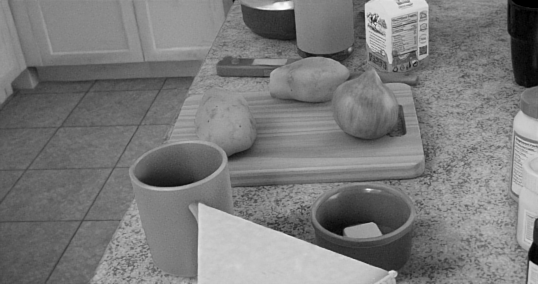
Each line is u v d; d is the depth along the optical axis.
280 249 0.516
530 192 0.637
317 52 1.038
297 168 0.782
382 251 0.629
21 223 2.473
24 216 2.508
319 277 0.487
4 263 2.291
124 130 2.988
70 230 2.412
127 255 0.708
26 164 2.817
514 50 0.921
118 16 3.195
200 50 3.224
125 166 2.737
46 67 3.456
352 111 0.790
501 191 0.745
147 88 3.321
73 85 3.422
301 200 0.762
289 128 0.860
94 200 2.557
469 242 0.679
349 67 1.038
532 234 0.647
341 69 0.880
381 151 0.797
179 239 0.643
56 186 2.658
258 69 1.028
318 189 0.777
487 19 1.148
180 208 0.627
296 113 0.891
